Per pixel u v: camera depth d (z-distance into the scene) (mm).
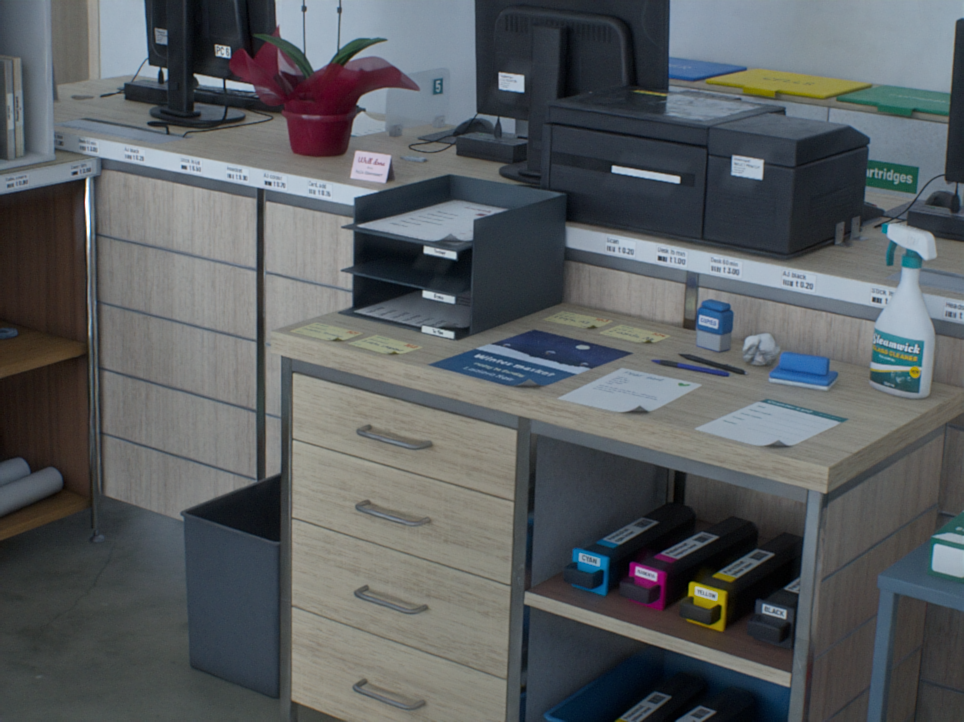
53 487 4556
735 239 3480
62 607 4235
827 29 7077
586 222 3687
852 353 3384
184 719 3762
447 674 3381
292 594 3559
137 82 4821
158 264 4324
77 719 3745
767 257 3468
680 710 3473
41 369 4594
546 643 3385
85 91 4927
